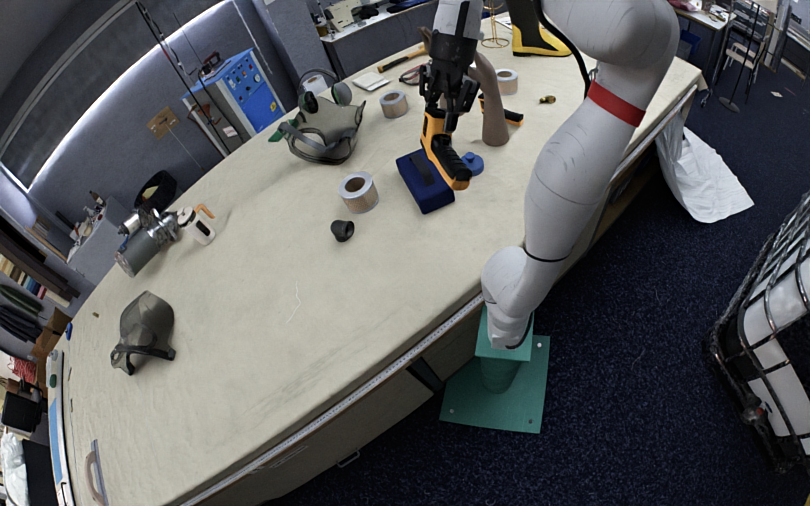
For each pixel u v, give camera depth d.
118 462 0.615
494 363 0.797
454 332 0.929
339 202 0.936
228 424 0.642
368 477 1.221
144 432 0.664
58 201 1.578
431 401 1.357
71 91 1.181
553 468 1.072
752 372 0.763
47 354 1.976
